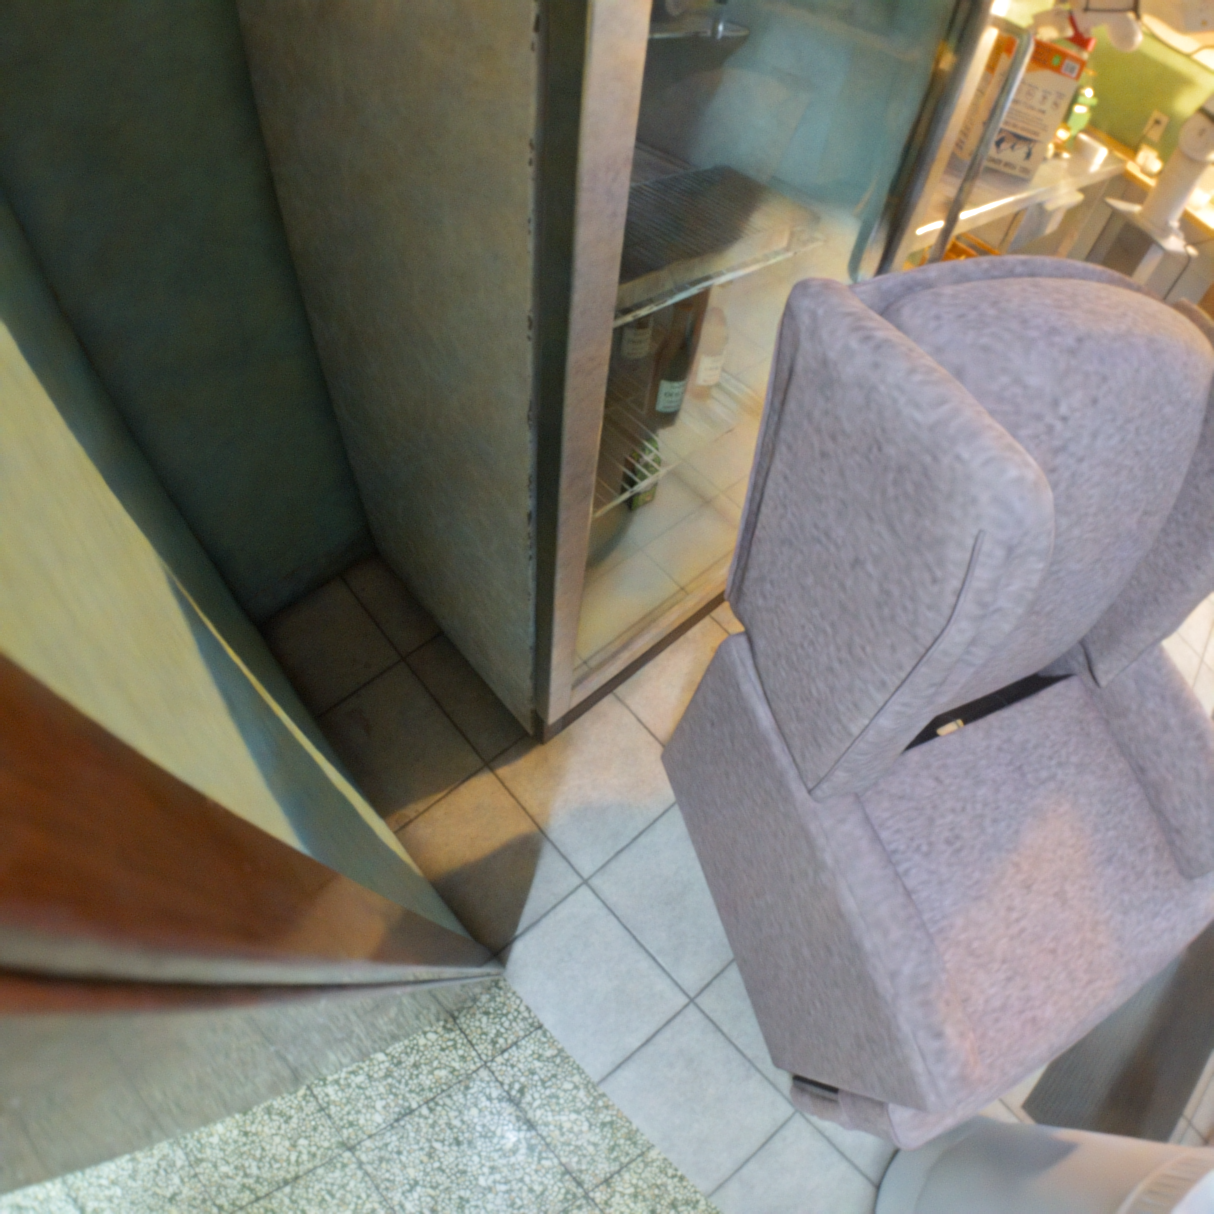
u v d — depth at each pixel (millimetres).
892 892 629
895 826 786
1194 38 1246
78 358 589
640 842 1228
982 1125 850
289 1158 885
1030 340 462
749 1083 1006
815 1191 899
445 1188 888
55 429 280
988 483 364
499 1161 920
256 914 131
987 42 481
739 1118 973
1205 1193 377
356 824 643
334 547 1408
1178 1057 969
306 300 892
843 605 538
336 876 262
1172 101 1485
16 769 70
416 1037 1022
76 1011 66
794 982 814
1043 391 474
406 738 1304
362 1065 987
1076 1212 491
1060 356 464
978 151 571
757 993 971
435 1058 1006
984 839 775
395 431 897
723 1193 902
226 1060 145
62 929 60
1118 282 581
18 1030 57
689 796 1107
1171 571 730
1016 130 976
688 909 1168
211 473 1036
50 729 88
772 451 592
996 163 1051
